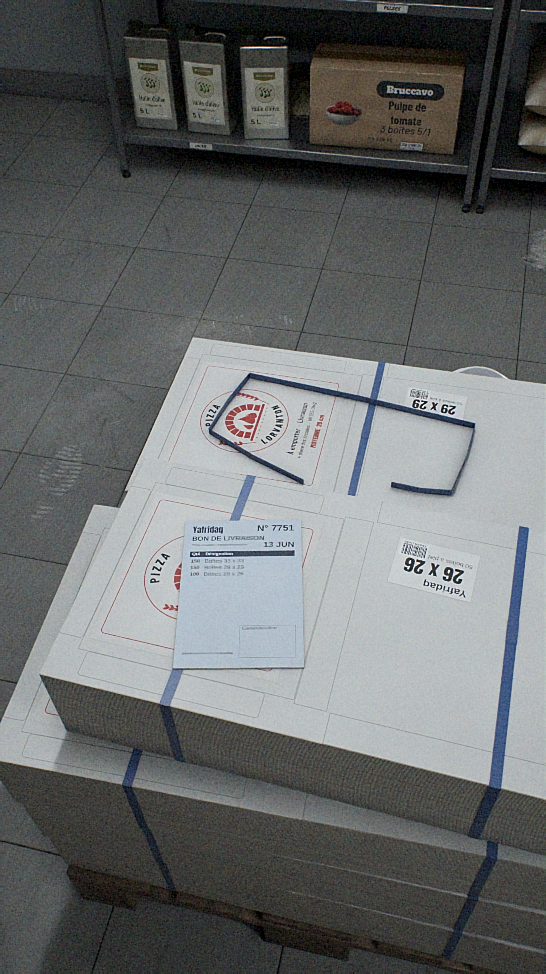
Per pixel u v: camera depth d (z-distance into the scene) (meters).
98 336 2.521
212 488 1.157
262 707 0.954
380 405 1.457
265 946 1.485
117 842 1.262
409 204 2.902
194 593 1.048
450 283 2.626
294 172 3.052
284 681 0.973
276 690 0.966
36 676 1.157
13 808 1.649
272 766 1.009
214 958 1.476
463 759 0.910
